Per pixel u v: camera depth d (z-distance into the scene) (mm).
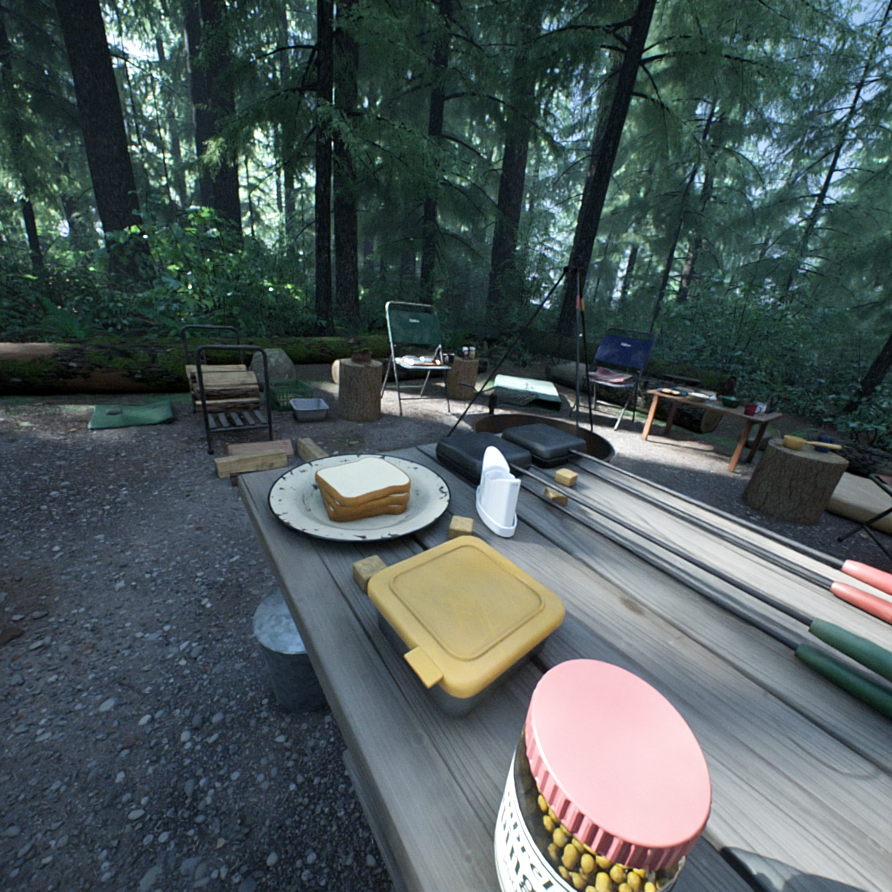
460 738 278
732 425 4551
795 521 2344
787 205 11106
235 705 994
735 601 454
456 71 7433
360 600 388
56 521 1572
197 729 934
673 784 156
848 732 317
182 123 13046
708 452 3479
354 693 299
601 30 5965
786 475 2297
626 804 148
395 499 531
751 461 3317
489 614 319
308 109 6530
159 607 1245
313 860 747
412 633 293
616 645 373
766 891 224
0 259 9806
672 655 369
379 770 254
